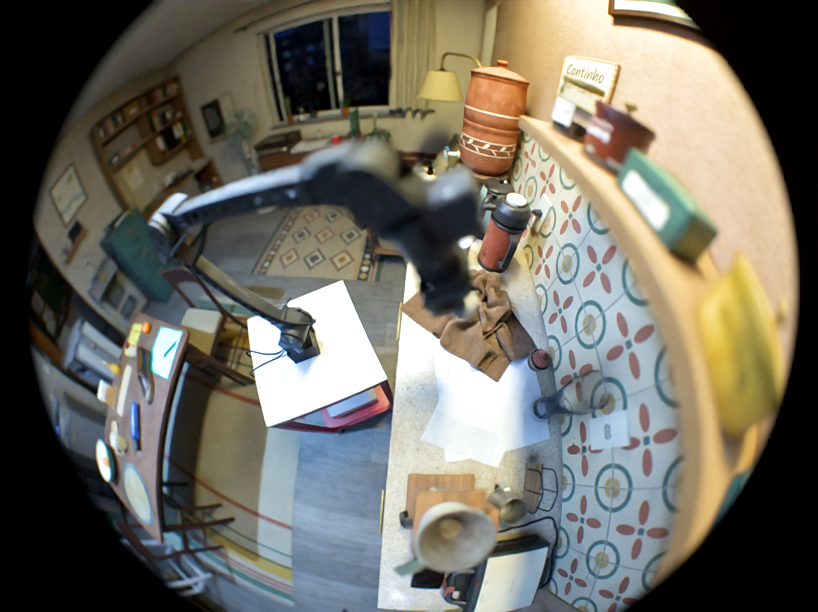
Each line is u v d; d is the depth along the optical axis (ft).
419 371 1.979
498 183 2.552
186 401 3.716
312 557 2.155
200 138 6.006
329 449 3.715
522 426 1.662
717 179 0.332
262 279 6.113
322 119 6.291
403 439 1.628
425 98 3.591
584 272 1.629
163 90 2.923
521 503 1.123
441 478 1.400
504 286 2.551
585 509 0.881
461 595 0.651
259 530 2.294
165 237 0.774
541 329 2.228
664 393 0.680
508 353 1.988
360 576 1.995
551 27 1.227
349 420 3.505
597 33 0.691
